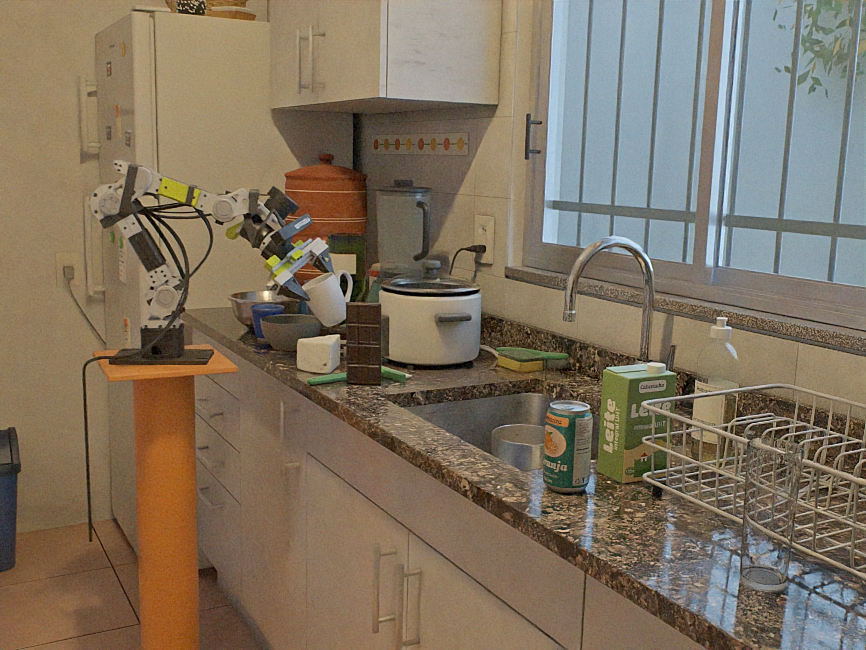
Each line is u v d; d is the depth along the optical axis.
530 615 1.301
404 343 2.054
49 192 3.217
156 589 2.121
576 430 1.288
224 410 2.571
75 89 3.202
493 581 1.382
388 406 1.754
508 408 1.990
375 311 1.875
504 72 2.300
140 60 2.669
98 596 2.893
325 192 2.661
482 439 1.965
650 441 1.367
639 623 1.099
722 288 1.785
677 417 1.242
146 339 2.041
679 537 1.168
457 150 2.516
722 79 1.771
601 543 1.143
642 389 1.344
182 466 2.092
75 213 3.269
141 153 2.713
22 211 3.185
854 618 0.968
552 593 1.251
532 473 1.395
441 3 2.208
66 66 3.177
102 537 3.337
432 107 2.527
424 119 2.670
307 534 2.060
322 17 2.433
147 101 2.697
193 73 2.747
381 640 1.748
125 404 3.094
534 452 1.792
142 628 2.163
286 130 2.912
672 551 1.125
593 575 1.114
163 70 2.704
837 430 1.498
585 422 1.292
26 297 3.237
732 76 1.786
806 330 1.557
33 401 3.305
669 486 1.281
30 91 3.136
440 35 2.220
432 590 1.555
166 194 1.997
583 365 2.063
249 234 2.039
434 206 2.650
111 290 3.187
